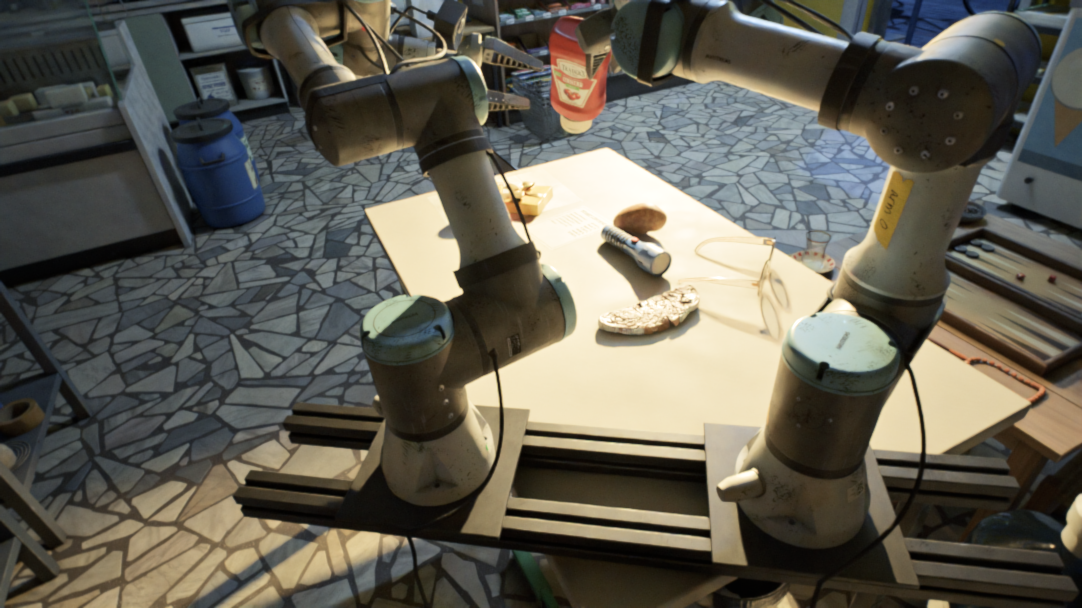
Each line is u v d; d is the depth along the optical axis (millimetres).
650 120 3880
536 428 728
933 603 1141
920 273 524
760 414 774
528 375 866
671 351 886
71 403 1922
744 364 852
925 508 896
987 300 1331
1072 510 902
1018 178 2527
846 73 401
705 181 3086
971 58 367
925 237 505
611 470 708
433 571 1444
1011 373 1146
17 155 2451
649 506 675
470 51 776
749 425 760
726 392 810
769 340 890
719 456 667
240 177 2955
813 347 497
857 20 3874
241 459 1779
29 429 1650
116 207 2703
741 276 1031
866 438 515
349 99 555
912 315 539
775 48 434
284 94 4474
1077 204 2360
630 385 834
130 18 3844
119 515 1644
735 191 2970
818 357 486
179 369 2144
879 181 2948
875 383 471
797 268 1039
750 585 1304
